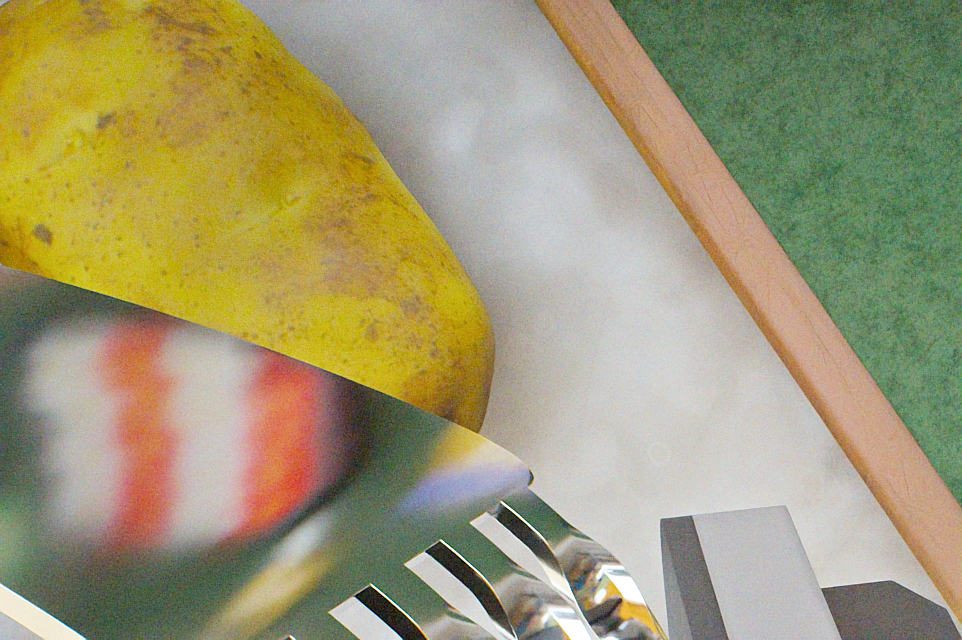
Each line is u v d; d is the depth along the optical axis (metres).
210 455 0.138
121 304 0.158
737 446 0.403
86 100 0.378
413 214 0.392
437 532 0.144
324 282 0.376
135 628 0.114
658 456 0.406
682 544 0.132
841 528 0.399
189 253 0.375
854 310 0.387
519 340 0.412
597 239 0.410
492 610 0.144
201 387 0.148
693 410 0.405
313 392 0.155
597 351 0.409
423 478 0.150
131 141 0.377
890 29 0.389
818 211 0.389
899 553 0.397
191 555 0.124
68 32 0.380
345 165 0.390
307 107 0.391
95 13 0.382
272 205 0.381
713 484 0.404
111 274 0.377
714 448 0.404
